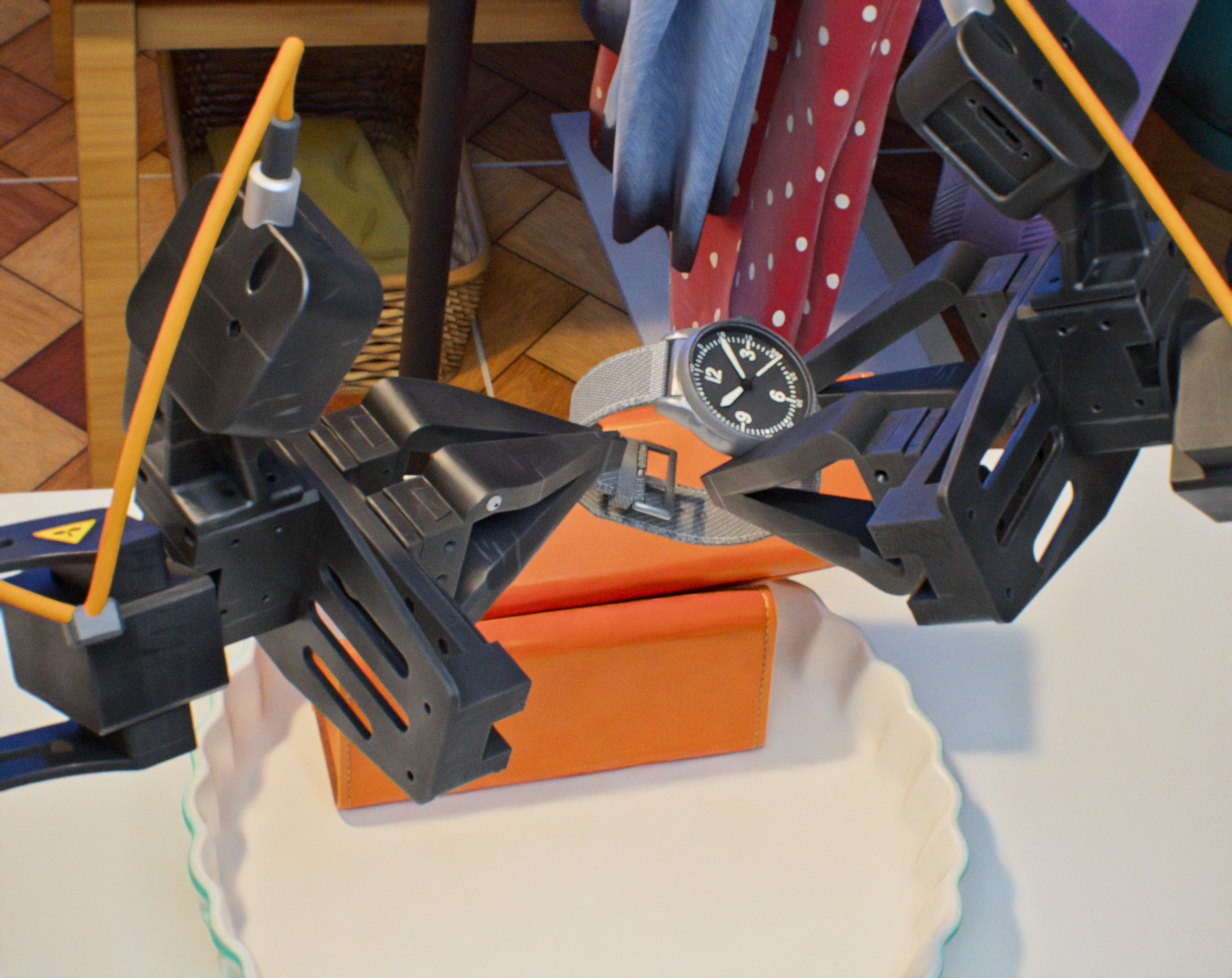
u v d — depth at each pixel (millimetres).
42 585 585
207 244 520
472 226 2062
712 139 1123
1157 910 938
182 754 587
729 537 750
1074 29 604
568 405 2126
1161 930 932
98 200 1712
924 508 604
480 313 2192
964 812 959
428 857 903
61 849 893
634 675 909
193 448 578
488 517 670
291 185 539
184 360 556
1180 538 1078
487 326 2181
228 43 1654
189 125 2264
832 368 717
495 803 923
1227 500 611
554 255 2258
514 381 2138
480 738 597
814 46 1160
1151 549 1071
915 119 593
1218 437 590
